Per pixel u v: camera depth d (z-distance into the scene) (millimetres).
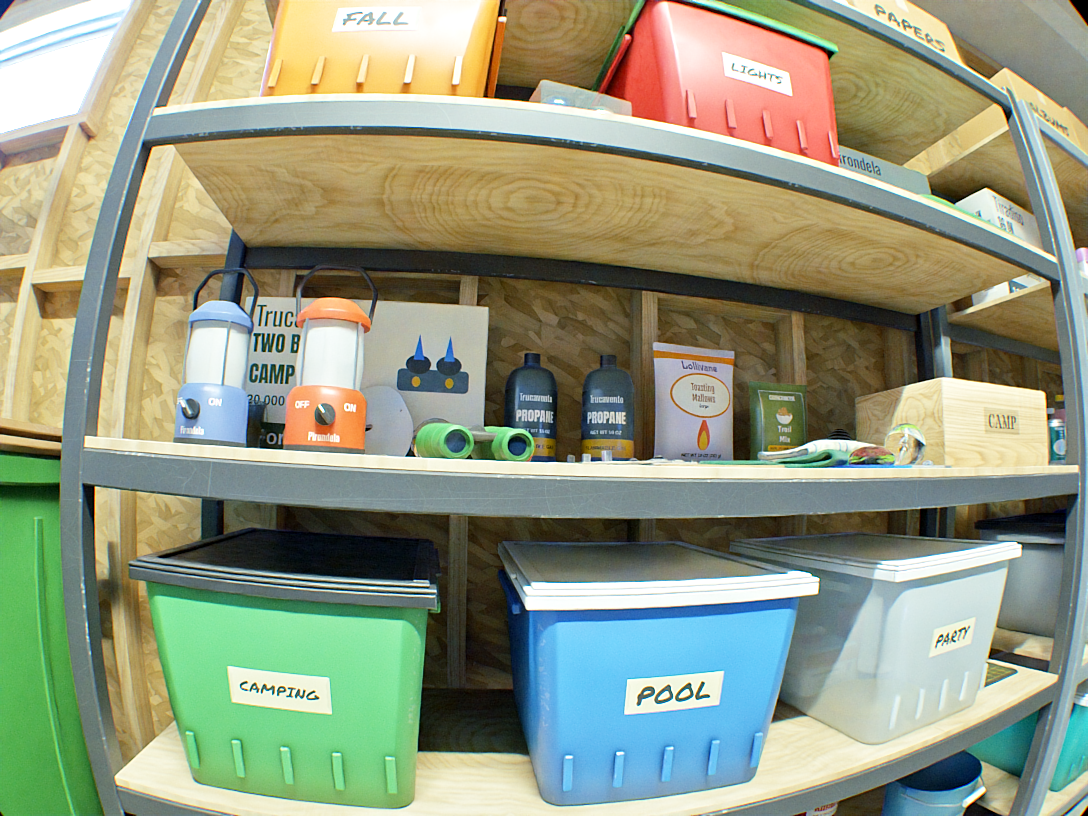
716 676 688
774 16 938
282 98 646
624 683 673
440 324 1055
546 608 654
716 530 1394
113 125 1224
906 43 870
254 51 1318
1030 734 1024
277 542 923
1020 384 1671
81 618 532
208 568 592
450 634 1179
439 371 1046
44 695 622
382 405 1004
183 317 1227
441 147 794
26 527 639
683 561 924
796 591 696
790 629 707
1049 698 781
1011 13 1477
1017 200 1407
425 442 771
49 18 1124
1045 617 1067
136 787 518
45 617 670
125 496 1105
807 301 1347
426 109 672
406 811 621
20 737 520
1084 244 1532
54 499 729
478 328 1067
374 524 1263
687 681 683
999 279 1058
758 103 805
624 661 673
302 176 855
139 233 1221
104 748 513
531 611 687
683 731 682
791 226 991
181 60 647
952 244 940
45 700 621
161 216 1177
